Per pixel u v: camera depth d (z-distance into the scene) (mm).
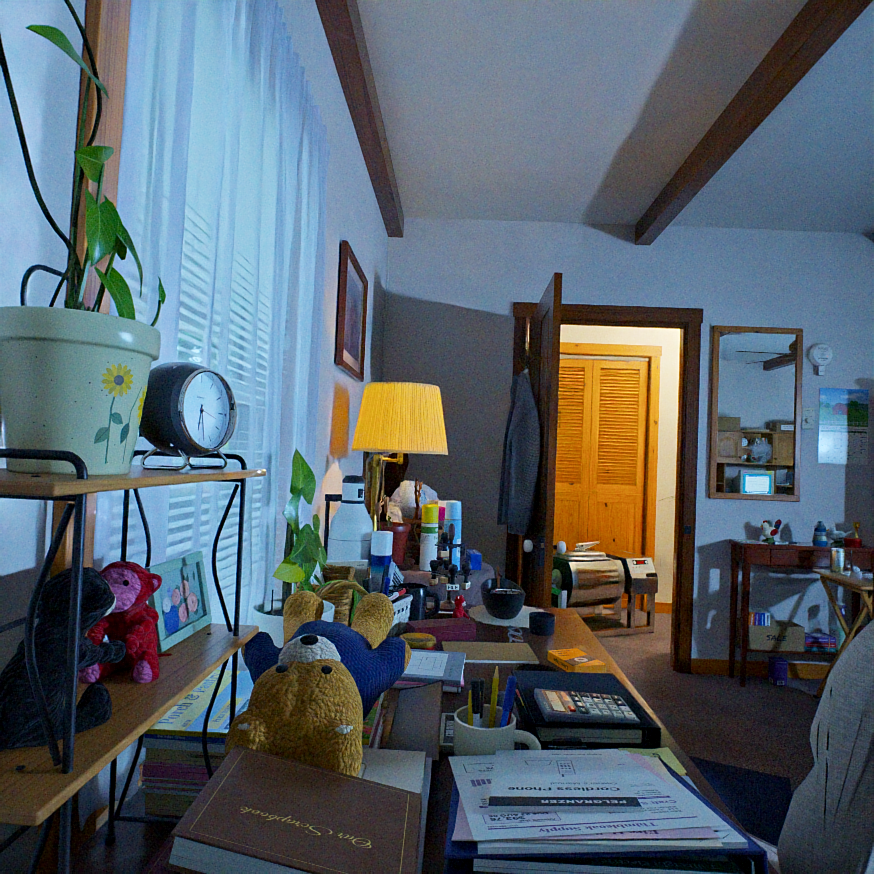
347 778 558
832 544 3413
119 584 511
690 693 3183
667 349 4978
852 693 730
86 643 446
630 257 3587
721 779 2298
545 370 2839
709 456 3534
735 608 3451
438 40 2062
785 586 3504
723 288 3567
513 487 2817
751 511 3523
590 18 1928
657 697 3112
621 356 5021
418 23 1984
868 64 2079
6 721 394
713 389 3526
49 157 661
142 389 468
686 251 3579
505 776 666
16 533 635
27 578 654
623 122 2515
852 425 3519
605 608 4995
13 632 635
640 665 3603
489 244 3612
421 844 547
